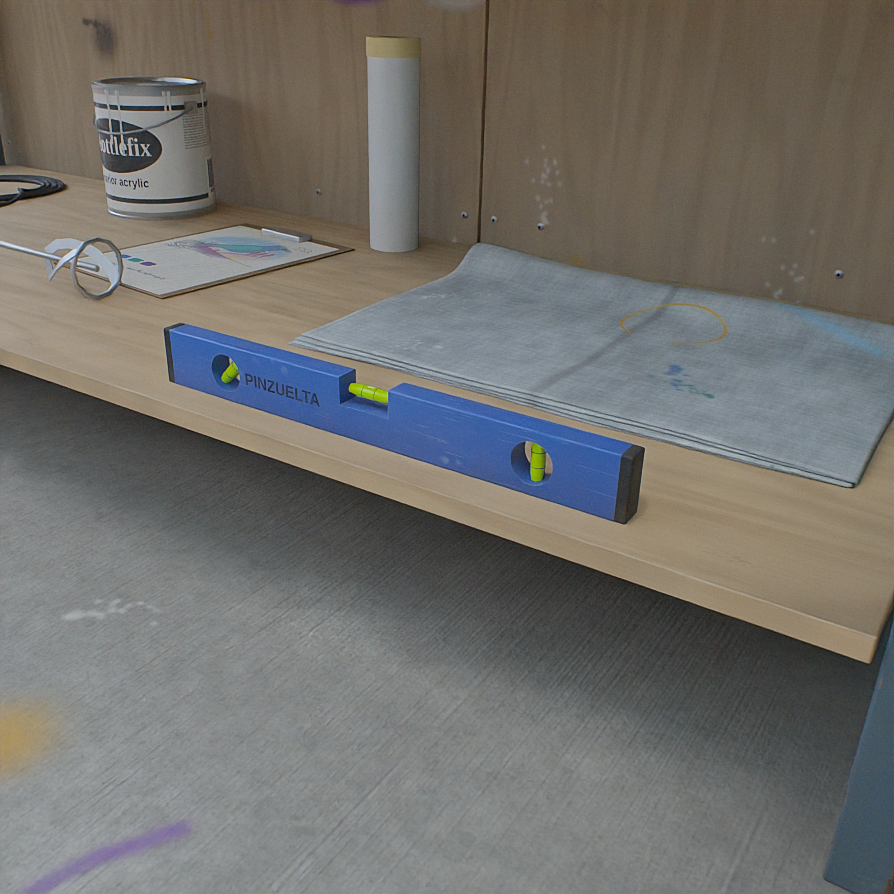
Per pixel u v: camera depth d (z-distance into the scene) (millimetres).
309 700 775
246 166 1570
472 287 1131
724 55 1103
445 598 909
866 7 1009
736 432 768
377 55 1202
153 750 720
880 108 1035
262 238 1350
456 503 678
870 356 936
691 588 595
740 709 776
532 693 789
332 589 919
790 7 1048
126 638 843
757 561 609
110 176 1445
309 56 1422
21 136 1864
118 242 1324
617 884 621
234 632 854
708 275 1207
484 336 977
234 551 977
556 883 621
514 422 671
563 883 621
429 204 1400
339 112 1429
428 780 699
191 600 897
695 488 698
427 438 716
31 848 637
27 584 915
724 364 917
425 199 1401
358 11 1349
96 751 718
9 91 1835
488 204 1345
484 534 1018
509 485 689
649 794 692
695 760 723
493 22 1244
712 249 1193
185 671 804
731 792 695
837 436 769
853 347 951
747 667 824
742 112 1115
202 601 896
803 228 1124
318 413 771
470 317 1033
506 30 1238
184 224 1433
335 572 946
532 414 814
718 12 1090
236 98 1529
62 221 1433
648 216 1223
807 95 1070
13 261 1222
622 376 881
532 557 979
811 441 756
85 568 942
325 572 945
